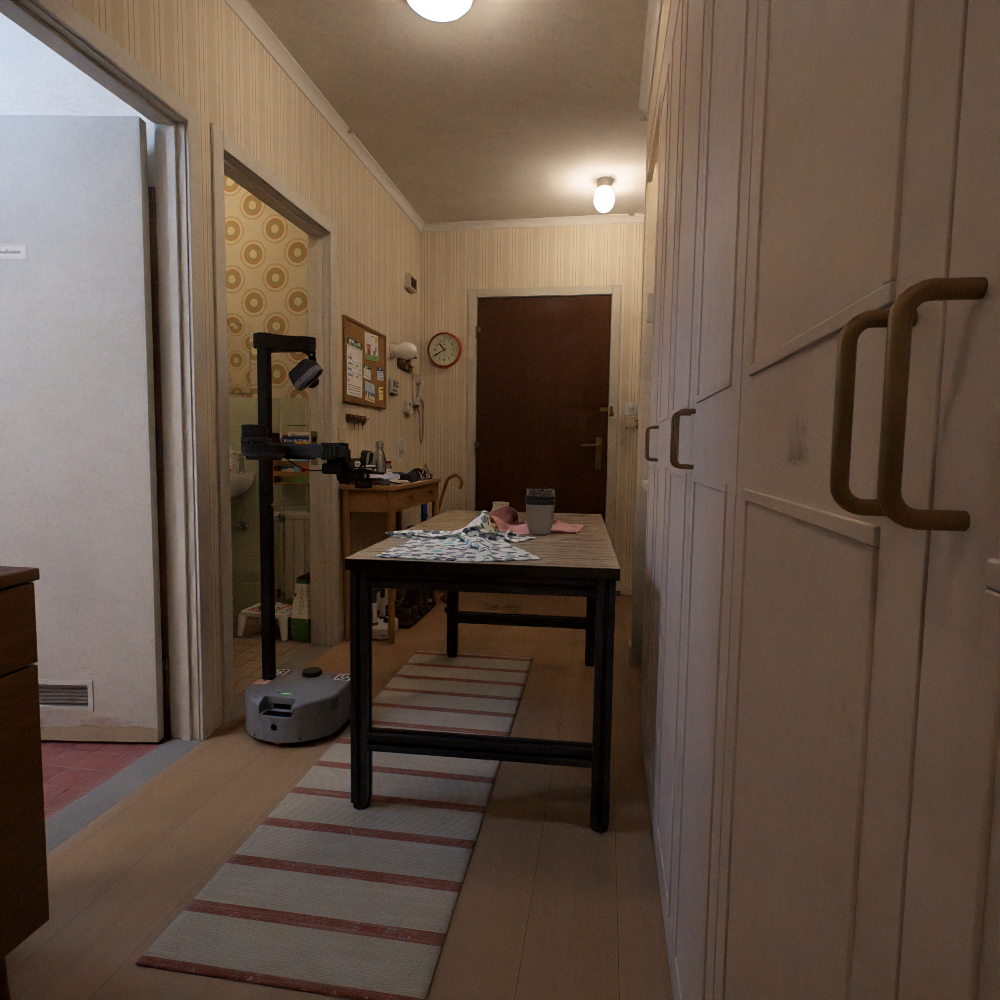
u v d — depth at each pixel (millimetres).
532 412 4497
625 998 1179
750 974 604
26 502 2077
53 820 1702
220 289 2201
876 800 343
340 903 1407
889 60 353
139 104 1889
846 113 417
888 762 331
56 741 2158
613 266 4326
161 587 2198
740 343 732
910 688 309
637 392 4364
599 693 1659
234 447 3634
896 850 319
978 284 256
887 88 355
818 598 444
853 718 377
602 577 1624
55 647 2115
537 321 4442
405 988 1189
